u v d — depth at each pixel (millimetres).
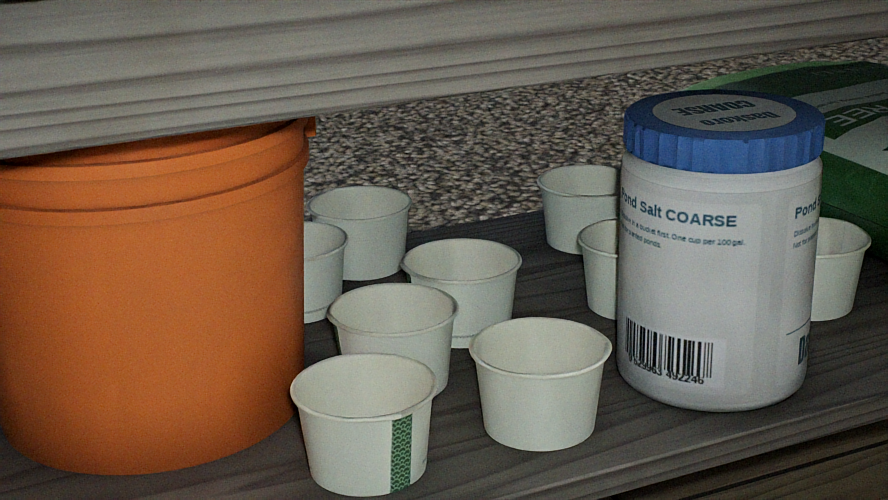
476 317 963
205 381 805
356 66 612
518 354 886
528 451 830
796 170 824
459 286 950
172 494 793
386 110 2376
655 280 854
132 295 766
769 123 831
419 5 616
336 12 600
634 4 664
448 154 2112
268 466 821
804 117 843
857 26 728
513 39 642
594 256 1004
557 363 887
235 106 594
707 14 684
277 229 815
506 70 646
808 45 718
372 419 757
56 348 783
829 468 1177
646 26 671
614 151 2104
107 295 764
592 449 831
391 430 767
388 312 949
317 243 1074
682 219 827
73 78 560
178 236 761
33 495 796
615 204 1127
